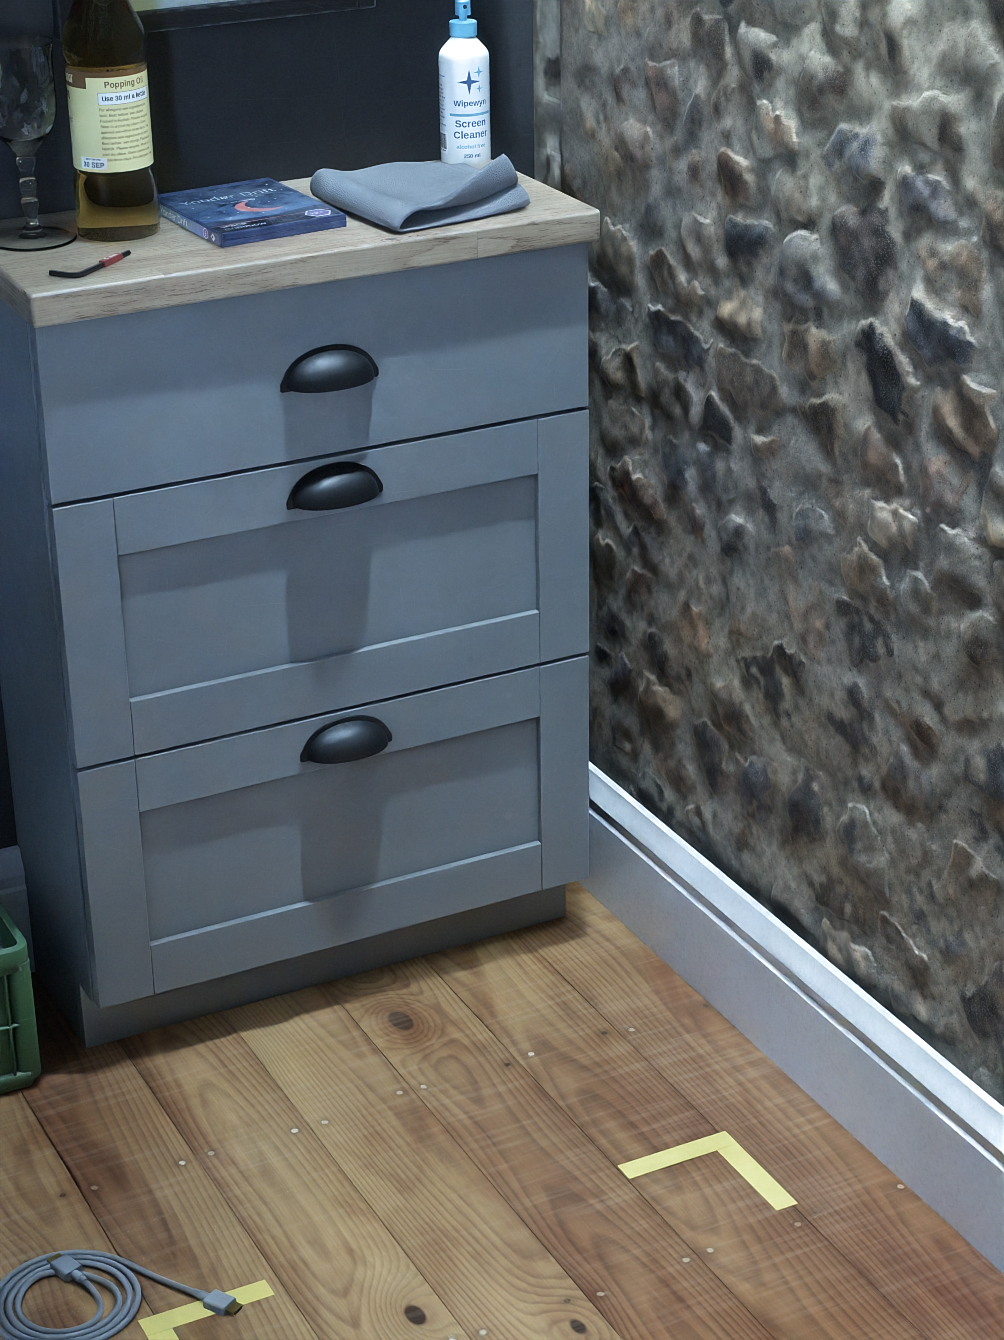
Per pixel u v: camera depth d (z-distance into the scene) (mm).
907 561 2352
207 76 2603
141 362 2407
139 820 2602
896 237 2259
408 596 2648
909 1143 2479
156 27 2537
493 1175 2524
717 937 2751
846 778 2526
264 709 2611
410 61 2698
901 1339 2295
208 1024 2777
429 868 2791
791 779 2622
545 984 2840
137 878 2617
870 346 2328
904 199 2230
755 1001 2703
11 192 2555
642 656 2865
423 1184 2513
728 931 2728
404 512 2609
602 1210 2471
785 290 2430
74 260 2418
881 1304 2338
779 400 2488
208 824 2641
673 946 2851
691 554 2712
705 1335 2304
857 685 2466
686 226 2576
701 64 2496
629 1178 2515
